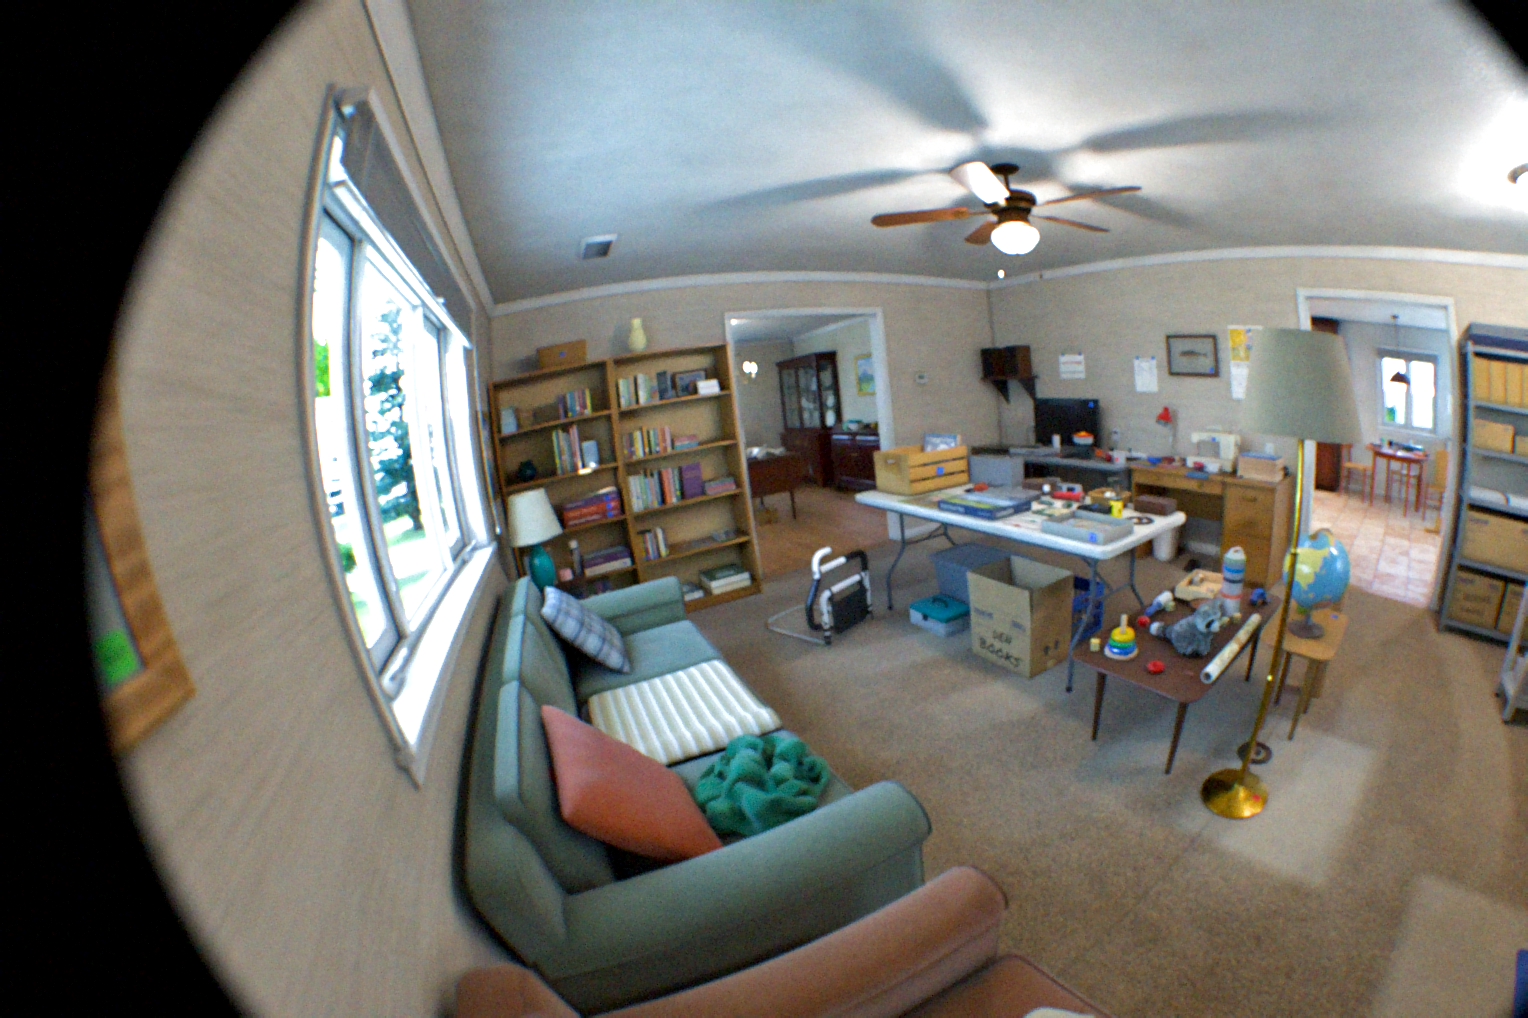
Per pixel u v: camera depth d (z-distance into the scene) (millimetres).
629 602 2344
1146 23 749
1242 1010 688
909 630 3199
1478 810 809
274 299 286
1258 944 865
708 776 1306
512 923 540
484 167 1082
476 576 1544
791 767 1261
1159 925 1065
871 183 2191
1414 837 901
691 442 3570
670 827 934
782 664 2909
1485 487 1707
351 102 288
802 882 838
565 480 3315
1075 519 2360
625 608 2329
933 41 984
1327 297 2433
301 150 242
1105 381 4318
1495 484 1632
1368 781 1247
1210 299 3248
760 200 2239
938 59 1087
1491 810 768
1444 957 470
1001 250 3688
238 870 120
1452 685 1477
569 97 913
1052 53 1002
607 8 596
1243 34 656
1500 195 704
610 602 2305
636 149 1393
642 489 3400
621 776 967
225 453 223
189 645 147
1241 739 1755
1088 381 4468
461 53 514
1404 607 2334
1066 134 1588
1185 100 1122
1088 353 4378
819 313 4175
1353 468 4877
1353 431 941
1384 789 1169
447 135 799
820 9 798
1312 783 1375
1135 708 2142
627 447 3292
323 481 472
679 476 3801
